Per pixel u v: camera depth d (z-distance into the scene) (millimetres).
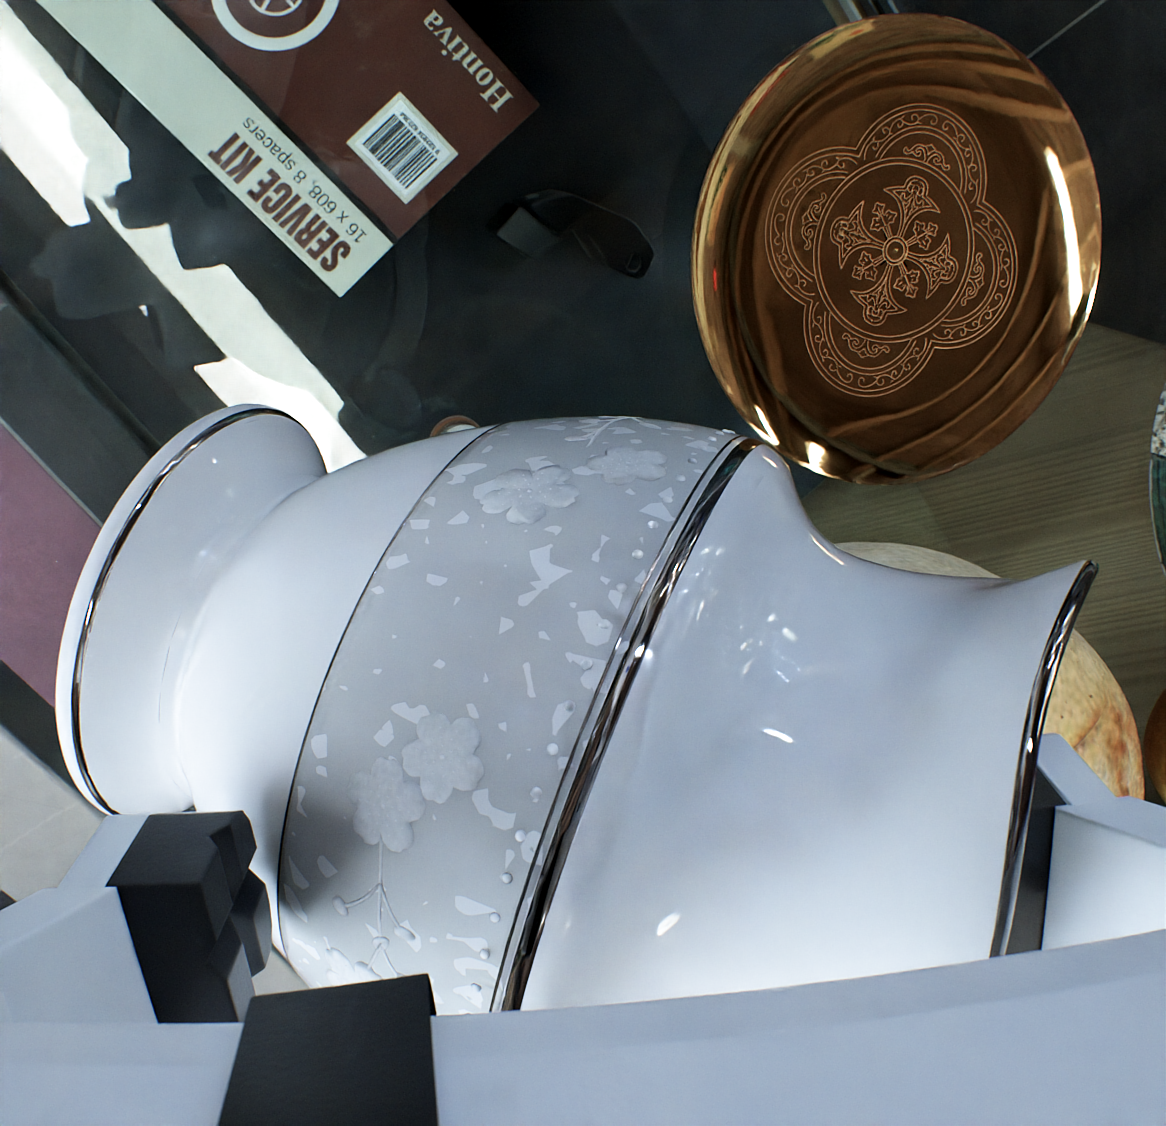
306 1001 70
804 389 373
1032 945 107
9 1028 69
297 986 401
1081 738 347
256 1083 60
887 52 338
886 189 360
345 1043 64
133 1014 104
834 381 376
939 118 355
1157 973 64
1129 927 96
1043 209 375
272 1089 59
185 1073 64
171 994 106
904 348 381
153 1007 107
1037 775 108
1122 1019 61
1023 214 375
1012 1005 64
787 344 367
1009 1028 62
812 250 360
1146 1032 60
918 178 362
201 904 103
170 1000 106
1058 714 345
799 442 373
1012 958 70
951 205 368
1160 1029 60
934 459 390
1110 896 98
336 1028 66
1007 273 382
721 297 351
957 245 374
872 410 384
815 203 354
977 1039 62
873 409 384
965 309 383
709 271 345
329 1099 58
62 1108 61
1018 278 383
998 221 374
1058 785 105
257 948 117
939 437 391
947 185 365
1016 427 392
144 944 104
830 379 376
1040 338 389
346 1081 60
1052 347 390
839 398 379
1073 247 379
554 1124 59
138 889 103
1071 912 102
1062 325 388
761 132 336
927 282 376
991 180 368
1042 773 108
